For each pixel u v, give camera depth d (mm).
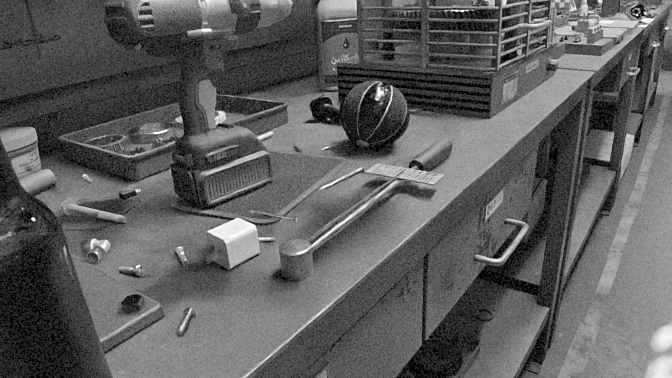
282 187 572
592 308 1703
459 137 722
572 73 1132
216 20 482
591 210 1920
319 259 429
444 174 593
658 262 1939
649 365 1431
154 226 504
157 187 602
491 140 703
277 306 370
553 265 1326
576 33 1476
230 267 417
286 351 357
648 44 2613
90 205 561
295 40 1210
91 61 775
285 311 364
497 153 652
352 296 420
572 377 1416
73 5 732
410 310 540
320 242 429
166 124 817
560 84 1026
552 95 938
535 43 1036
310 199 546
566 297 1773
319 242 428
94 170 674
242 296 384
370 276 439
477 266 710
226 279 407
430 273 565
